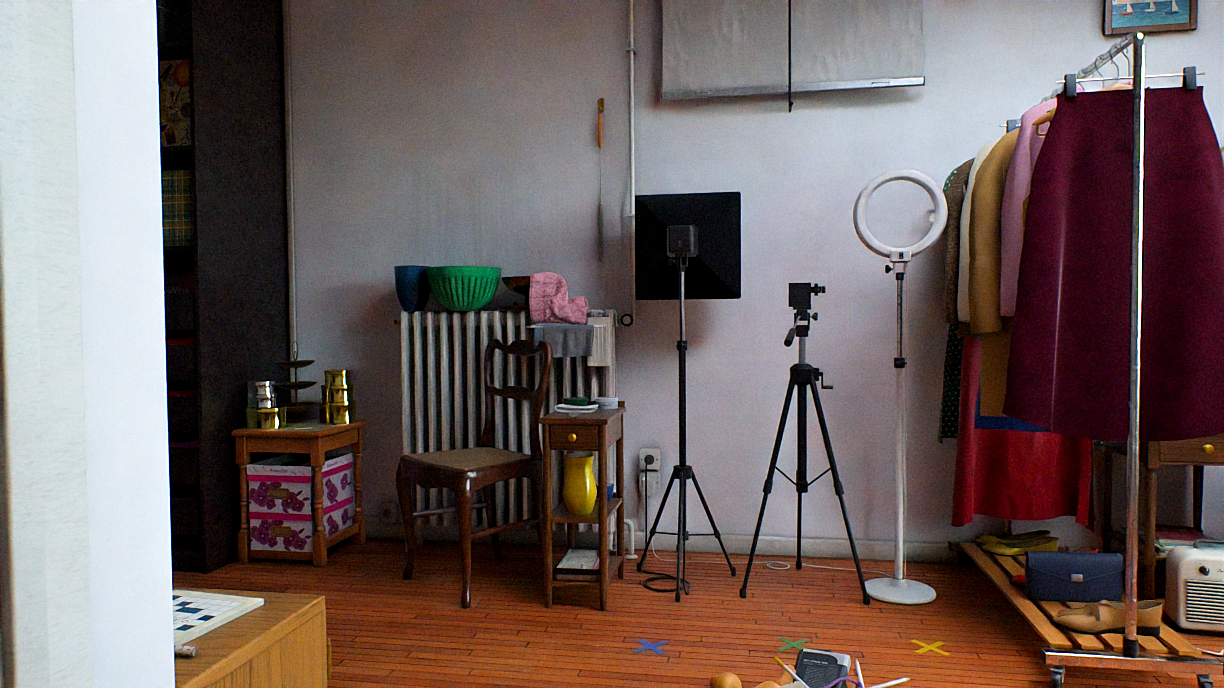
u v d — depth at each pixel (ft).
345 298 11.472
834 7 9.890
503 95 10.956
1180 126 6.525
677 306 10.638
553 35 10.804
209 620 3.378
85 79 2.096
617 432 9.241
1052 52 9.726
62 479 1.962
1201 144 6.482
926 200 10.040
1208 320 6.443
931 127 10.000
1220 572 7.660
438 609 8.605
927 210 10.043
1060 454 9.136
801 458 9.040
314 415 11.622
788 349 10.403
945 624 8.072
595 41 10.706
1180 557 7.826
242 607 3.529
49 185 1.928
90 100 2.111
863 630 7.934
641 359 10.748
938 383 10.092
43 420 1.910
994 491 9.230
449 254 11.173
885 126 10.095
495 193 11.024
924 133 10.017
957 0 9.895
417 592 9.147
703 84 10.204
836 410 10.324
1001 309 7.201
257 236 10.893
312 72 11.439
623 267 10.747
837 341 10.291
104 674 2.153
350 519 11.157
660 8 10.539
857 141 10.161
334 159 11.426
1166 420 6.575
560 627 8.075
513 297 11.031
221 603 3.581
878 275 10.174
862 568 9.892
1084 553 7.743
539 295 10.234
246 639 3.231
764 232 10.404
